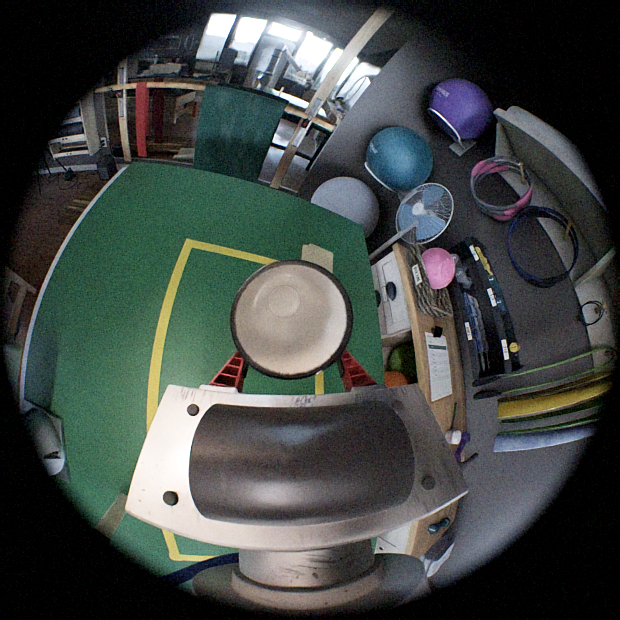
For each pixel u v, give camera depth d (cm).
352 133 109.7
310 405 7.7
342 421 5.3
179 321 42.2
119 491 15.6
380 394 8.4
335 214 90.8
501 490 30.9
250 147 107.8
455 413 62.3
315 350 15.5
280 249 65.9
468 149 72.0
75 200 62.5
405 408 7.6
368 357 67.9
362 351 67.5
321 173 149.8
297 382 52.2
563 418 21.1
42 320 16.9
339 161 136.8
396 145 81.2
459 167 82.1
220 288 50.9
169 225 48.0
